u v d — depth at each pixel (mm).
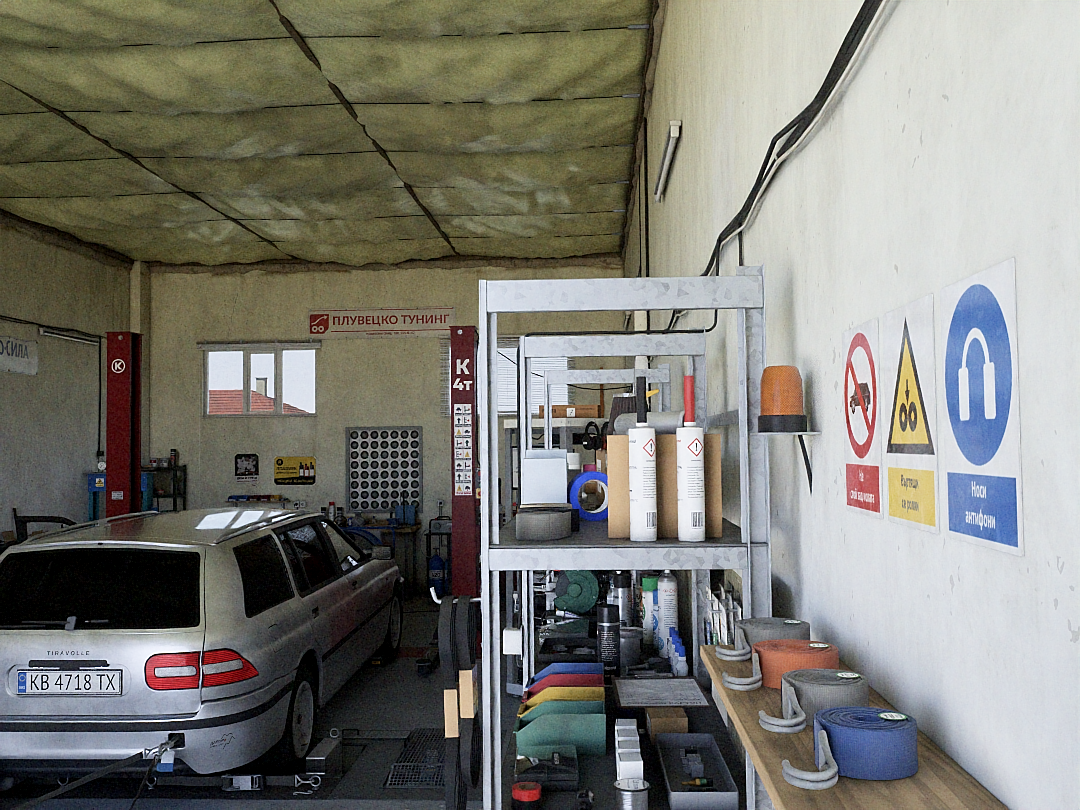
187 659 5148
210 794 5532
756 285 1910
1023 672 942
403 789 5577
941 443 1157
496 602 1931
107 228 10376
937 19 1151
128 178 8918
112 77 6286
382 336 13020
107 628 5182
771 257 2244
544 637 3738
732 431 2921
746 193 2595
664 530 2024
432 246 12149
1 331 10095
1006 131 964
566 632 3832
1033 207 907
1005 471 971
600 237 11907
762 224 2357
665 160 4799
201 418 13092
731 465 2952
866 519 1483
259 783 5614
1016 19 938
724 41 2980
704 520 1951
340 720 7005
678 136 4381
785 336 2092
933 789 1032
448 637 1841
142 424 12910
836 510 1668
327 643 6590
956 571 1114
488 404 1948
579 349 2958
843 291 1601
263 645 5525
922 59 1205
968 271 1067
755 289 1909
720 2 3059
